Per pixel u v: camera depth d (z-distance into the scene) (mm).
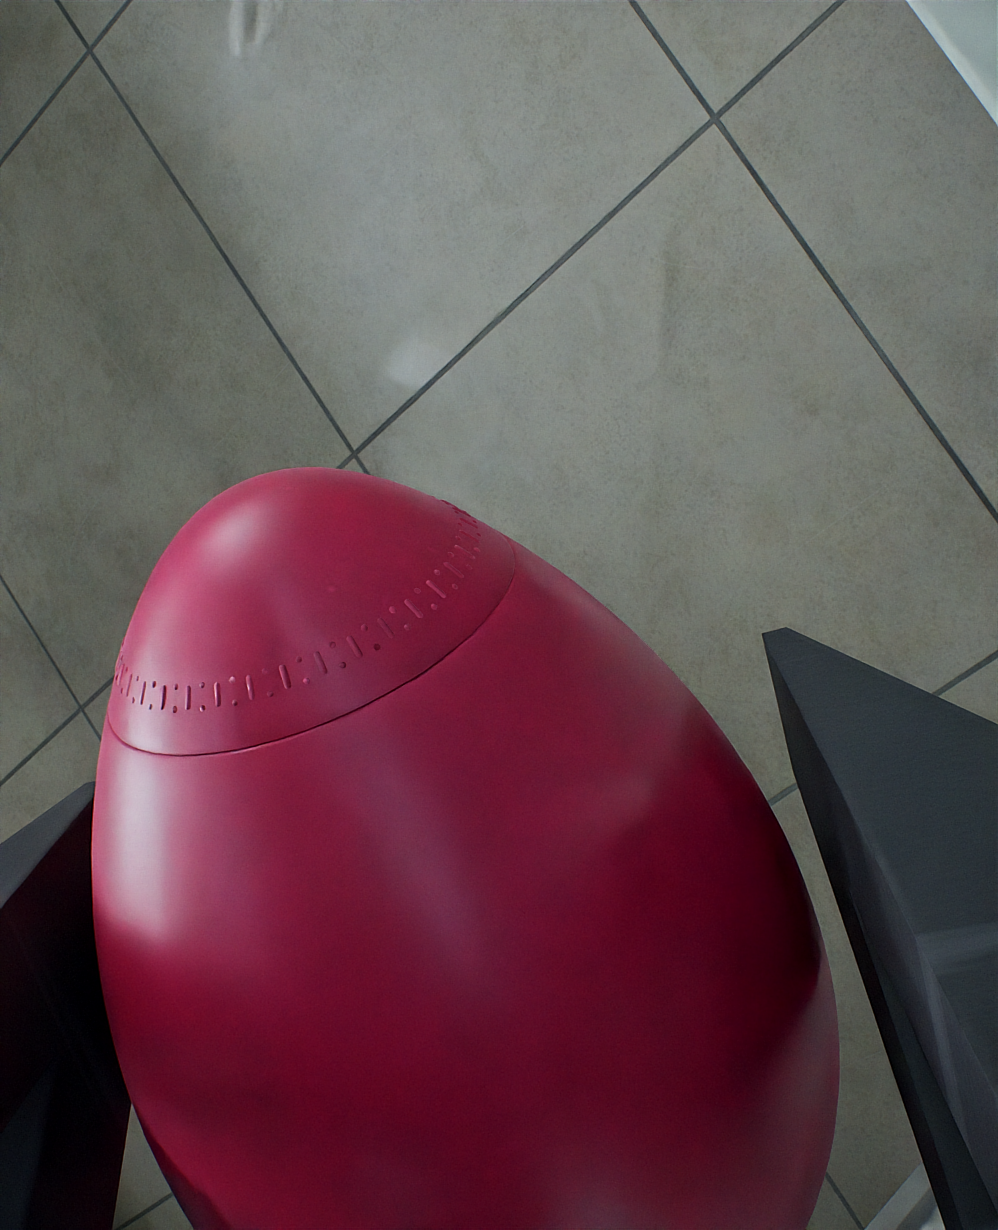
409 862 98
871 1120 1209
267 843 98
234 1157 103
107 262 1390
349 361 1298
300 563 101
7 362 1460
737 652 1192
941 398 1093
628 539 1215
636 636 113
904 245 1087
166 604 103
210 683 100
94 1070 118
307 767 98
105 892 107
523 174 1202
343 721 98
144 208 1363
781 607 1170
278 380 1332
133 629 106
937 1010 82
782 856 112
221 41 1300
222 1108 102
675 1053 102
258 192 1309
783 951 109
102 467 1432
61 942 117
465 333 1247
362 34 1242
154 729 102
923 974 83
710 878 105
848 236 1102
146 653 104
